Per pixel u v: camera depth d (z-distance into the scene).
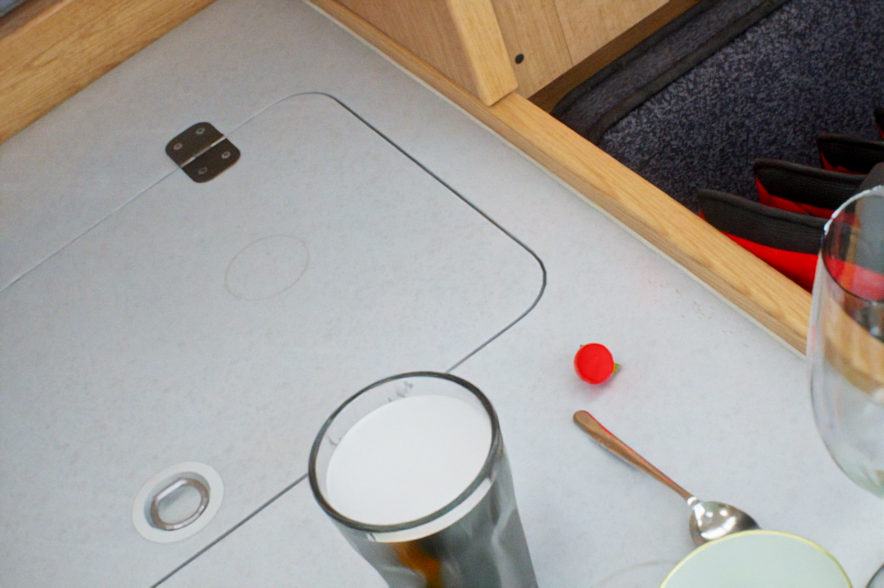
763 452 0.756
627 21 1.023
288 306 0.919
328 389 0.865
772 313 0.791
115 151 1.073
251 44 1.115
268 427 0.858
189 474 0.852
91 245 1.010
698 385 0.795
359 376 0.865
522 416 0.814
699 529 0.729
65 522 0.851
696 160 1.022
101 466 0.872
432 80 1.010
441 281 0.898
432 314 0.882
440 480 0.666
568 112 1.008
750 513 0.734
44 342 0.958
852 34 1.052
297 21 1.118
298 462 0.835
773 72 1.027
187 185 1.024
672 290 0.844
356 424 0.699
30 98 1.121
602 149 0.988
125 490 0.855
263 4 1.146
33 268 1.013
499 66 0.944
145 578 0.808
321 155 1.006
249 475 0.838
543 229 0.903
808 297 0.788
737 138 1.034
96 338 0.947
